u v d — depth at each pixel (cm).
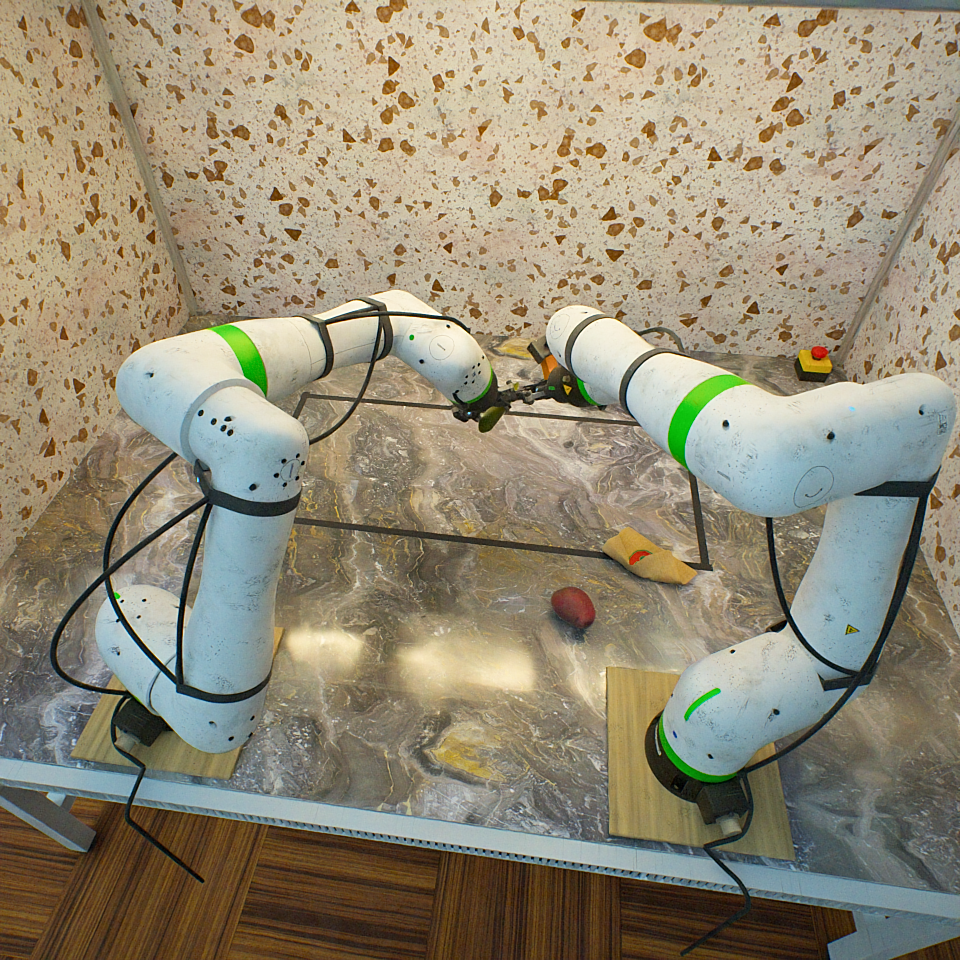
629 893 158.2
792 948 150.7
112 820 169.2
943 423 71.2
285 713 112.9
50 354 141.8
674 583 129.9
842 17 127.2
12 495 135.0
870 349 165.9
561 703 114.2
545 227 165.2
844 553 83.2
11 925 153.6
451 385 108.7
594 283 174.6
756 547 137.6
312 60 144.7
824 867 96.9
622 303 177.7
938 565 131.1
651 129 145.9
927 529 135.8
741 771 96.0
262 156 161.6
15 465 135.0
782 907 156.2
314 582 131.4
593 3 130.8
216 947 150.7
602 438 160.4
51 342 141.8
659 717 108.8
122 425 163.5
